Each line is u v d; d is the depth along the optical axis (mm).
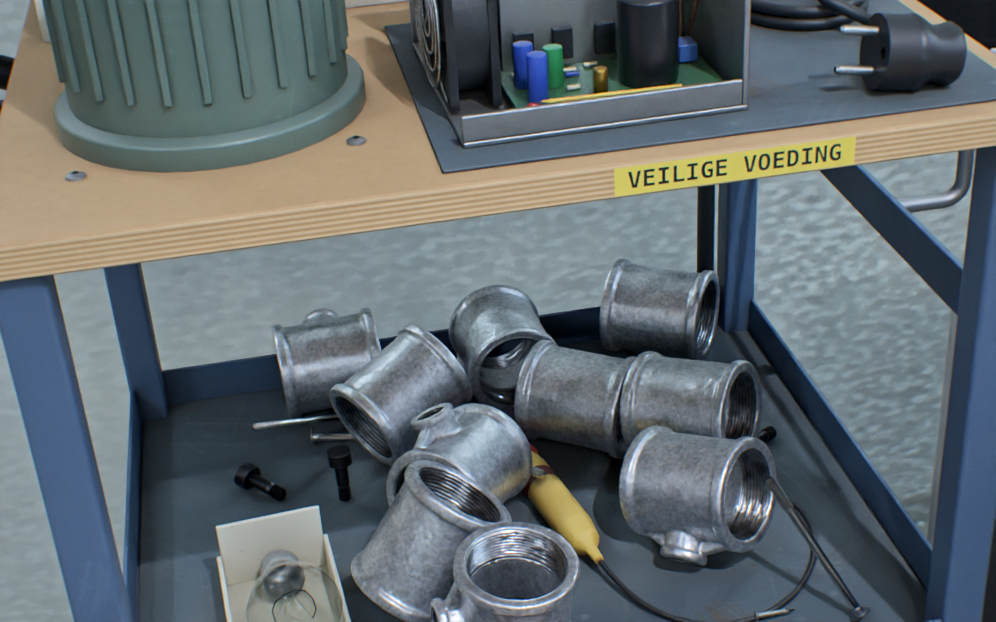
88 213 664
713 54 749
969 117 704
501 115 694
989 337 774
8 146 737
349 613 947
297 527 966
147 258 657
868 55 731
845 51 782
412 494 894
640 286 1137
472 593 836
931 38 709
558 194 681
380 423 1034
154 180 692
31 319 666
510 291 1160
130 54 681
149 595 974
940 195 940
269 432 1132
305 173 689
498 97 726
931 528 1154
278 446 1115
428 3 726
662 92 706
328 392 1113
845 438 1042
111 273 1091
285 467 1090
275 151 705
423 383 1053
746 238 1181
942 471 840
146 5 664
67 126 723
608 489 1045
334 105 727
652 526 966
